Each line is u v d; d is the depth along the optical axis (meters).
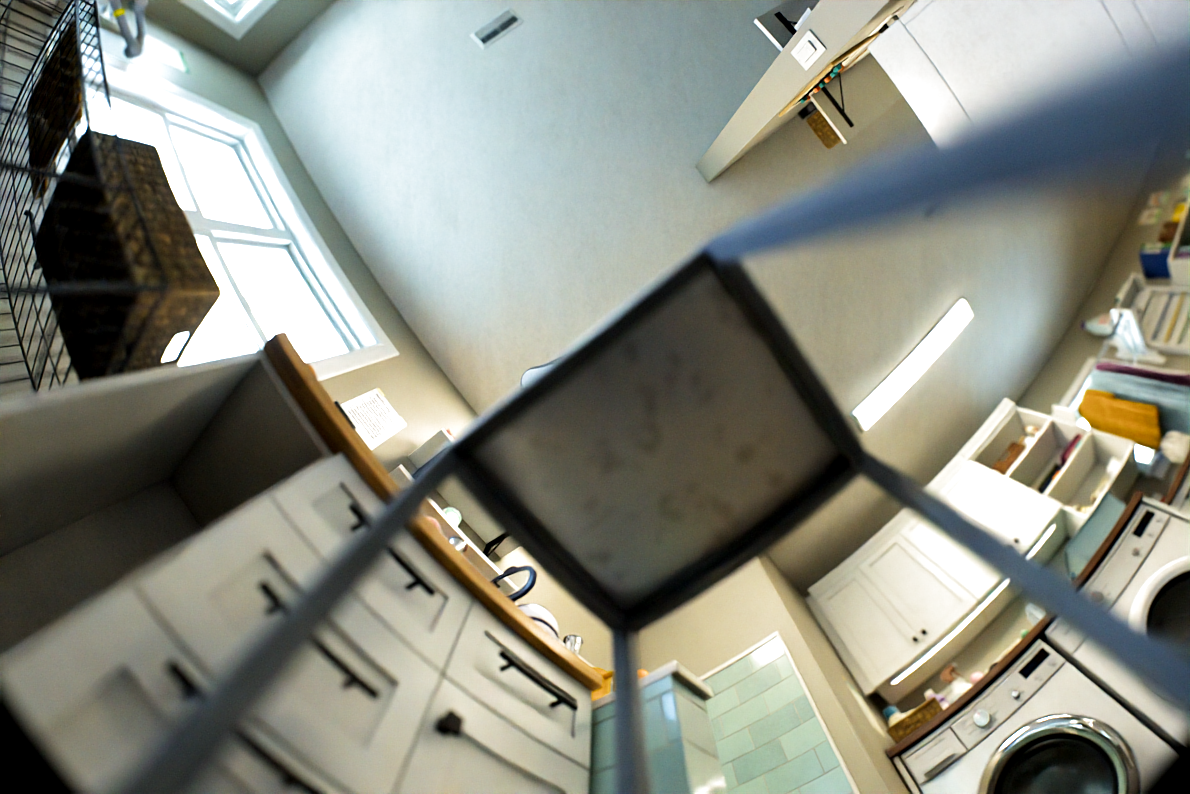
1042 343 2.184
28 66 0.410
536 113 2.074
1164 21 0.176
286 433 0.537
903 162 0.115
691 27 2.060
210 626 0.218
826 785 0.624
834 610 1.807
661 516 0.453
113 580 0.317
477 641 0.496
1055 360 2.105
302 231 1.687
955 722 0.700
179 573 0.225
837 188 0.160
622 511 0.452
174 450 0.486
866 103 1.423
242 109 1.671
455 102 2.064
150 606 0.180
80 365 0.330
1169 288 1.405
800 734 0.828
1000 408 1.980
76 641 0.099
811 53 0.851
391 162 2.073
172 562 0.226
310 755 0.196
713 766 0.397
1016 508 1.438
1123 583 0.585
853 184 0.148
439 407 1.838
